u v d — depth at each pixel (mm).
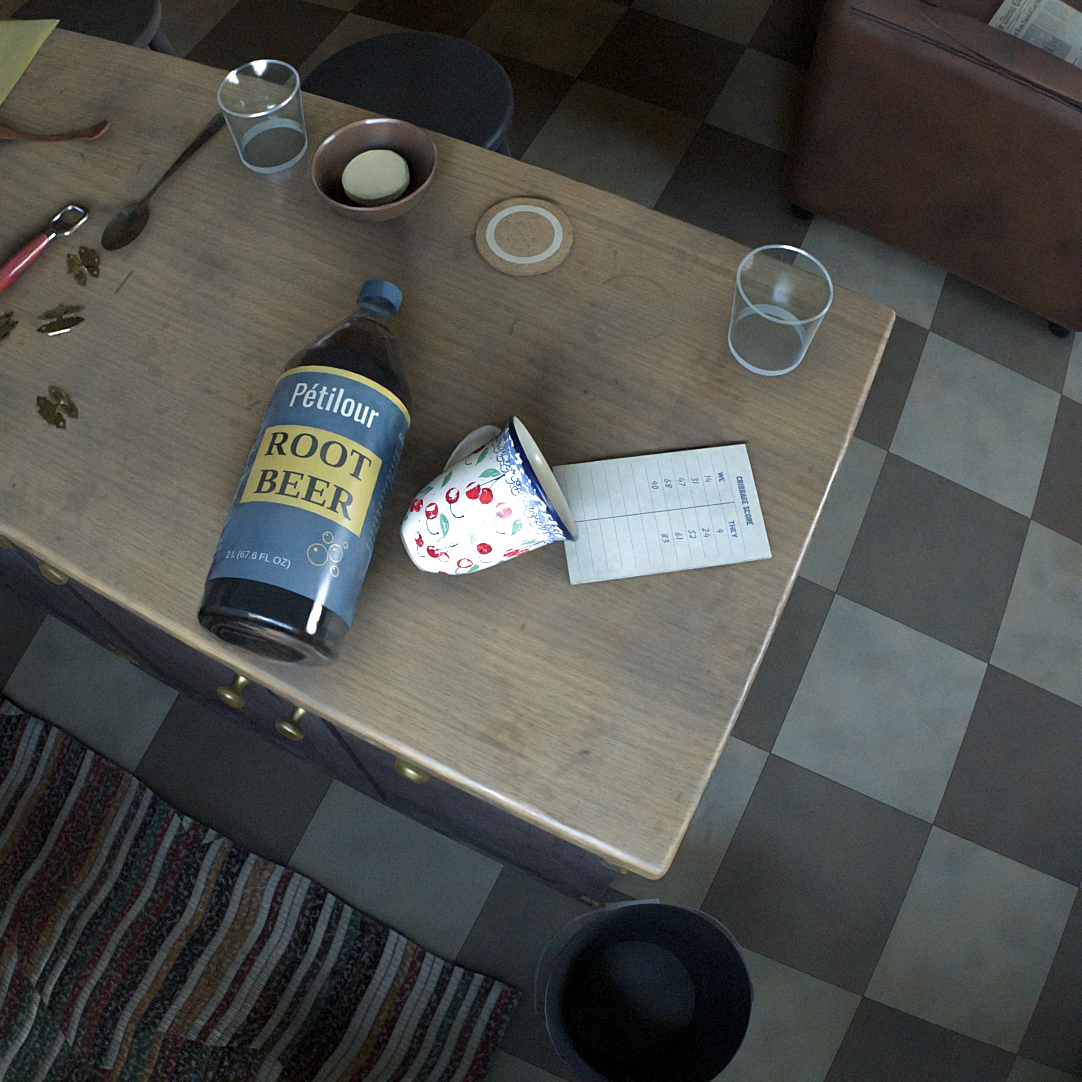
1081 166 1599
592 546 847
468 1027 1523
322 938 1580
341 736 1178
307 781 1690
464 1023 1526
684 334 930
